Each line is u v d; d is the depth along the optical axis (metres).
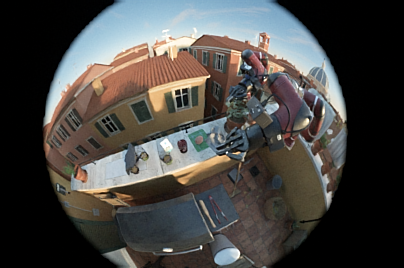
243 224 0.950
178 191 1.414
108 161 0.646
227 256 0.347
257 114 0.167
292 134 0.159
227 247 0.465
